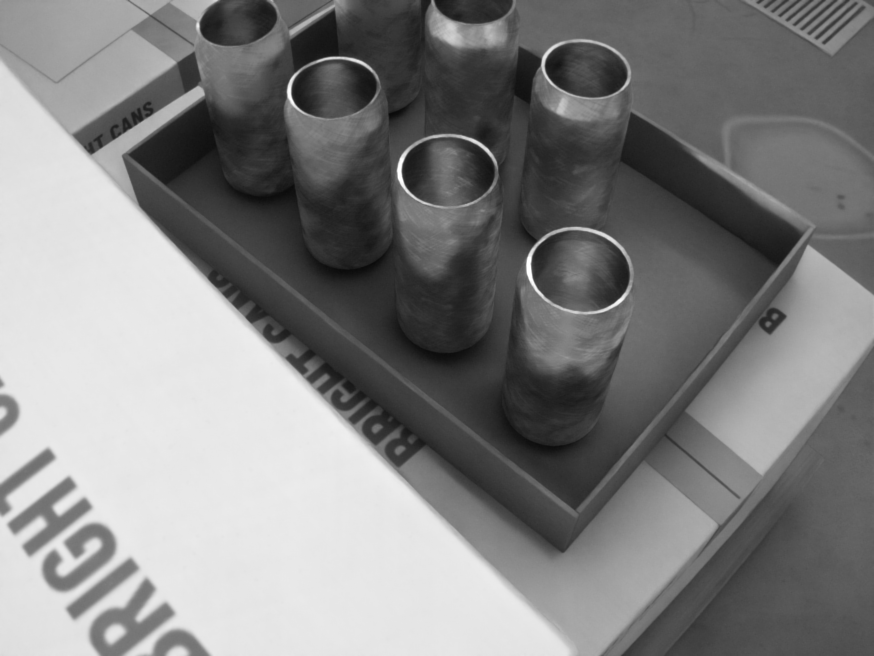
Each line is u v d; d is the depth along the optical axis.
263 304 0.681
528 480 0.557
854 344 0.678
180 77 0.850
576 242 0.546
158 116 0.797
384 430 0.641
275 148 0.691
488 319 0.652
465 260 0.570
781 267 0.640
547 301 0.502
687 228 0.728
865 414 1.156
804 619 1.016
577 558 0.593
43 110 0.344
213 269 0.711
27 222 0.314
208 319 0.293
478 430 0.637
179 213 0.683
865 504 1.090
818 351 0.674
